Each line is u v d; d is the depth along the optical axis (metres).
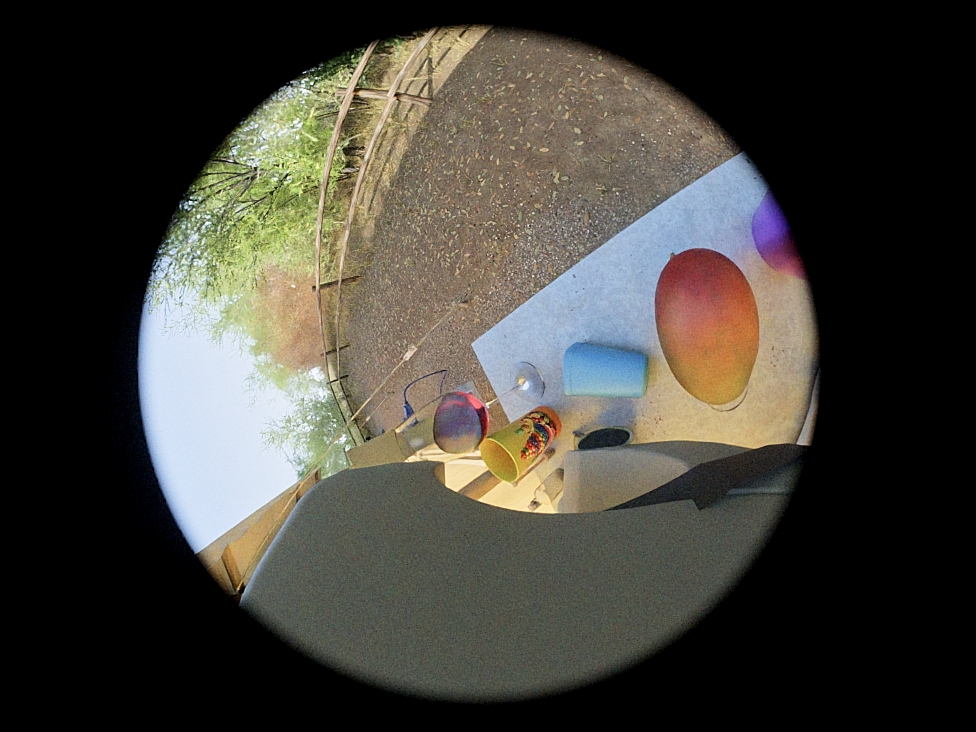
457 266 1.590
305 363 7.271
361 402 6.954
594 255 0.254
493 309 1.475
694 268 0.120
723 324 0.107
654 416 0.255
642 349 0.248
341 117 0.834
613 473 0.055
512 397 0.457
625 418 0.291
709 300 0.112
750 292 0.091
